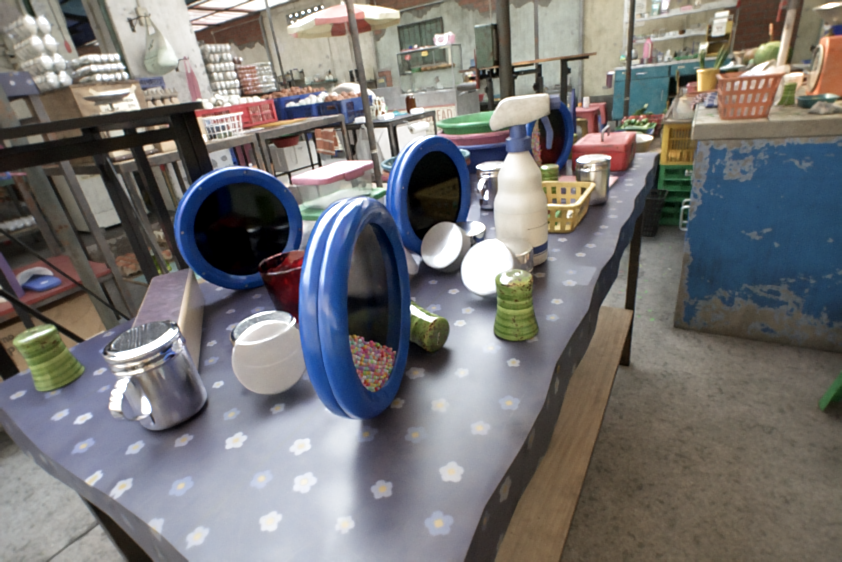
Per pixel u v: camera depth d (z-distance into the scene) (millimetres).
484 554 319
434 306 593
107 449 416
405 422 400
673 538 1010
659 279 2139
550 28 7123
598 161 851
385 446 377
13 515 1315
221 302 695
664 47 6466
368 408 351
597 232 761
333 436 395
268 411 438
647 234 2659
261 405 448
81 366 551
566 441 1010
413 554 287
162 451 404
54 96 1873
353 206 346
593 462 1230
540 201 627
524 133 605
